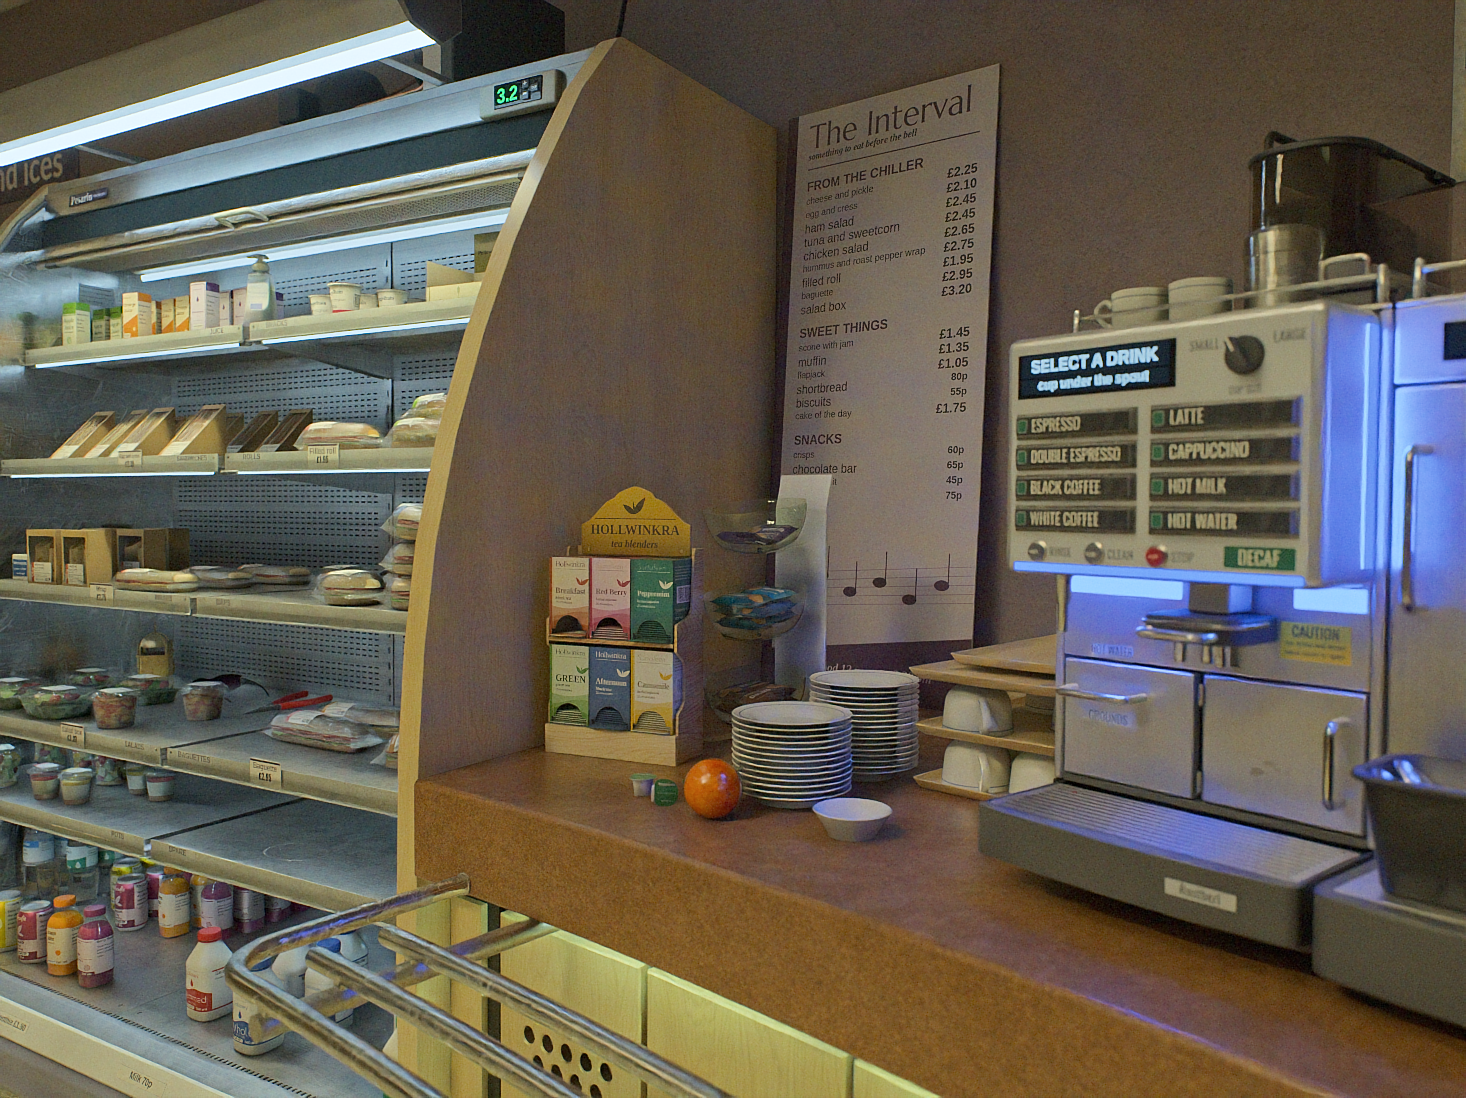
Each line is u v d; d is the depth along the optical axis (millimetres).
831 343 2265
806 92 2343
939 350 2108
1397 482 935
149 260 2759
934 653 2081
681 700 1653
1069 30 1973
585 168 1831
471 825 1462
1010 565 1126
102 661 2920
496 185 2089
